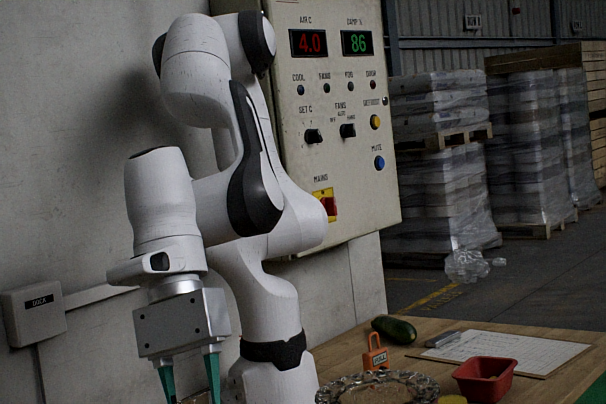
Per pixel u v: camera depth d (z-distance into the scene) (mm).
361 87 1743
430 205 6650
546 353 1582
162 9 1488
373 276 2038
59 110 1304
